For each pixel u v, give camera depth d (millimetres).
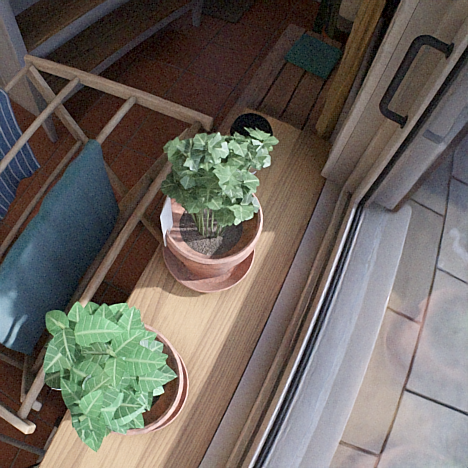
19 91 1533
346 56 585
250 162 380
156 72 2034
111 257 604
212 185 343
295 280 596
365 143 564
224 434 495
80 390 276
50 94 839
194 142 355
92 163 693
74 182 657
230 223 410
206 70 2068
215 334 552
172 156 385
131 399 296
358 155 593
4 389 1311
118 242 615
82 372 286
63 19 1370
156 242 1625
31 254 618
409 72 424
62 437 470
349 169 630
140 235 1631
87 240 817
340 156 614
